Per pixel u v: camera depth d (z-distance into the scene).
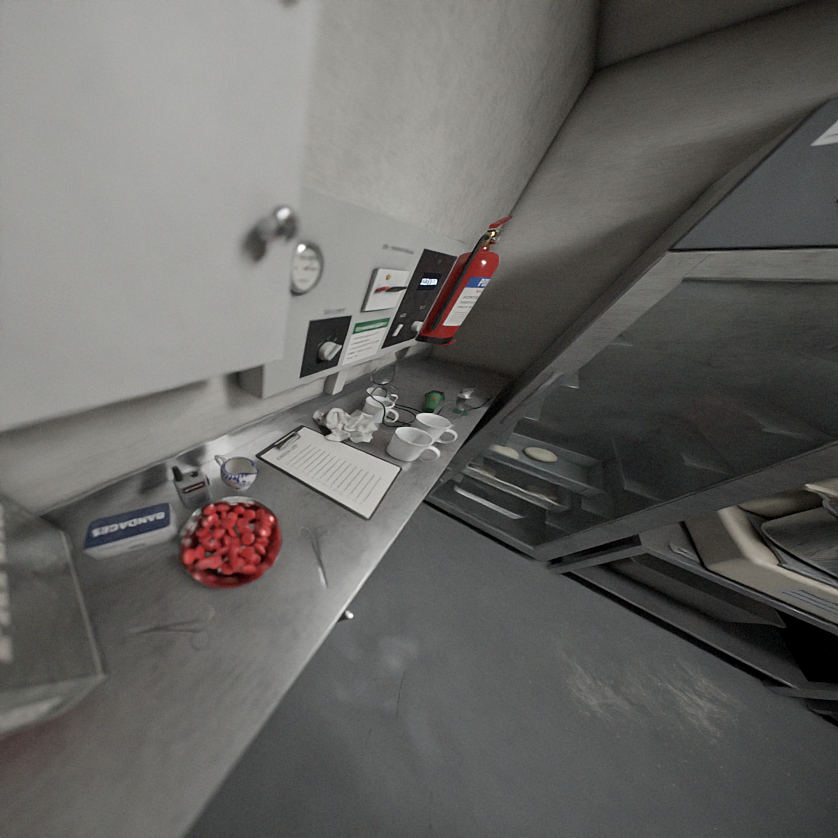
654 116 0.742
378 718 0.714
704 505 0.686
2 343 0.154
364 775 0.631
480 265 0.762
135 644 0.310
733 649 0.821
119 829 0.207
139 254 0.173
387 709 0.729
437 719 0.716
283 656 0.304
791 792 0.628
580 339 0.698
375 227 0.409
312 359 0.520
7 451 0.317
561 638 0.889
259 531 0.424
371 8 0.295
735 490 0.638
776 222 0.460
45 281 0.151
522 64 0.531
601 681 0.795
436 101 0.438
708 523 0.843
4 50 0.103
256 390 0.487
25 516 0.337
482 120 0.553
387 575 1.060
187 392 0.455
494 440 0.984
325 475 0.580
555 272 1.015
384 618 0.925
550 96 0.686
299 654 0.306
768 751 0.683
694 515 0.708
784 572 0.665
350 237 0.385
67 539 0.417
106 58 0.120
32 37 0.105
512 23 0.448
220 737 0.250
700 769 0.654
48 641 0.231
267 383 0.467
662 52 0.695
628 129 0.777
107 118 0.130
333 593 0.367
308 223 0.320
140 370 0.224
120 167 0.143
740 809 0.606
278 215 0.195
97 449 0.401
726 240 0.498
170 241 0.181
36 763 0.233
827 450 0.531
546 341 1.129
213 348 0.263
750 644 0.834
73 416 0.346
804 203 0.438
